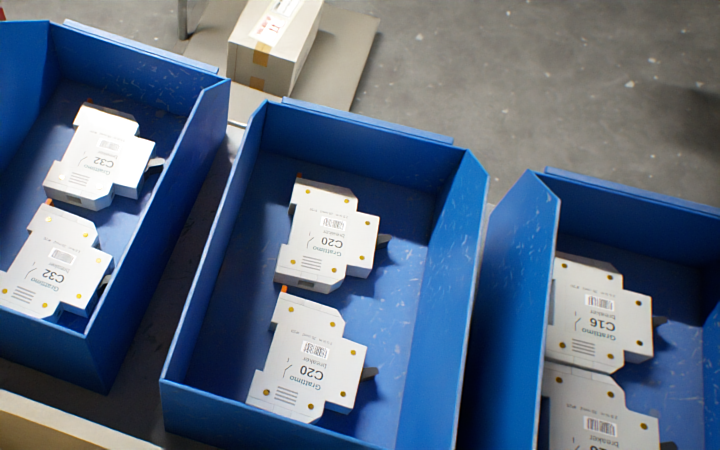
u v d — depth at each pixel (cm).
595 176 224.6
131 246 39.4
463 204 45.8
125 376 47.9
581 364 47.4
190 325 41.3
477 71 243.1
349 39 237.5
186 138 43.8
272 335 49.3
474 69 243.5
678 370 49.3
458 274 42.0
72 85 58.9
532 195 46.2
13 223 52.6
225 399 35.4
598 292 49.9
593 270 50.6
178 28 235.0
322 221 51.7
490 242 52.2
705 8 258.8
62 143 56.2
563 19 255.1
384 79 240.4
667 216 48.9
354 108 234.2
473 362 47.6
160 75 54.2
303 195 52.7
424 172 53.1
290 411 45.1
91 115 55.4
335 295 50.9
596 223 51.7
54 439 33.5
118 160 53.5
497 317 45.5
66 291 48.4
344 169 55.6
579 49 248.8
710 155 229.6
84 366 41.9
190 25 241.9
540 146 229.4
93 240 50.3
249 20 215.8
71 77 58.8
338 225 51.6
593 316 49.0
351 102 225.9
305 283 50.7
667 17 256.5
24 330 39.4
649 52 248.9
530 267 42.4
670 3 259.7
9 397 31.1
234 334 49.2
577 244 53.6
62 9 249.5
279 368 46.4
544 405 44.8
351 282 51.4
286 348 47.0
